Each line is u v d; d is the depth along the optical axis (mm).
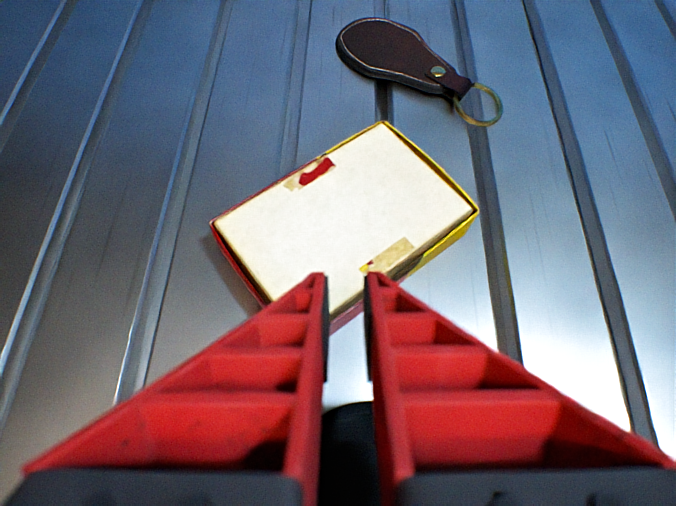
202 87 260
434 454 74
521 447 73
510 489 53
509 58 270
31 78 256
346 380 177
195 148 243
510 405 69
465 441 72
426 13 287
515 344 189
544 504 51
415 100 250
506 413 70
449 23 283
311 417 71
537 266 204
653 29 291
